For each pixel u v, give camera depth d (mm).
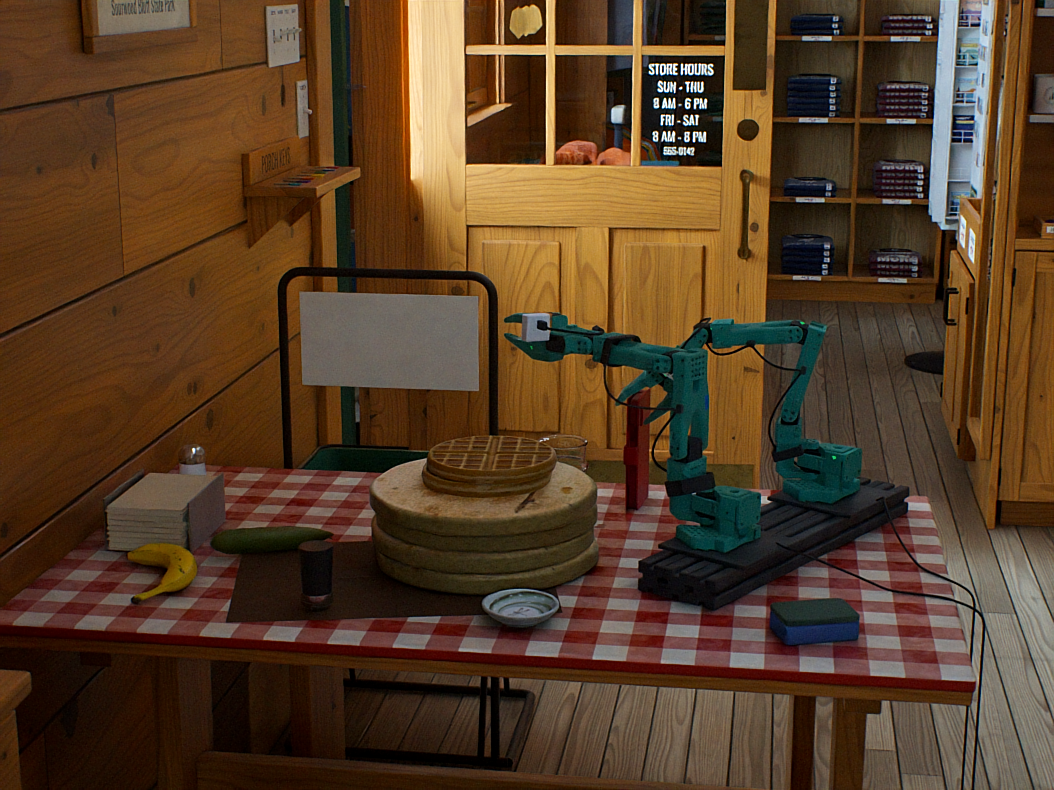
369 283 4670
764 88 4373
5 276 2180
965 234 5344
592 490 2276
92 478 2483
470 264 4590
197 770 2509
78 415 2425
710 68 4396
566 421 4667
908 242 8259
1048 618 4125
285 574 2283
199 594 2211
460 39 4433
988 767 3359
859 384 6434
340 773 2474
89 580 2262
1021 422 4692
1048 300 4606
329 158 3627
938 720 3568
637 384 2505
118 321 2559
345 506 2571
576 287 4559
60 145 2331
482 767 3360
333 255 3692
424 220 4562
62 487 2379
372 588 2231
